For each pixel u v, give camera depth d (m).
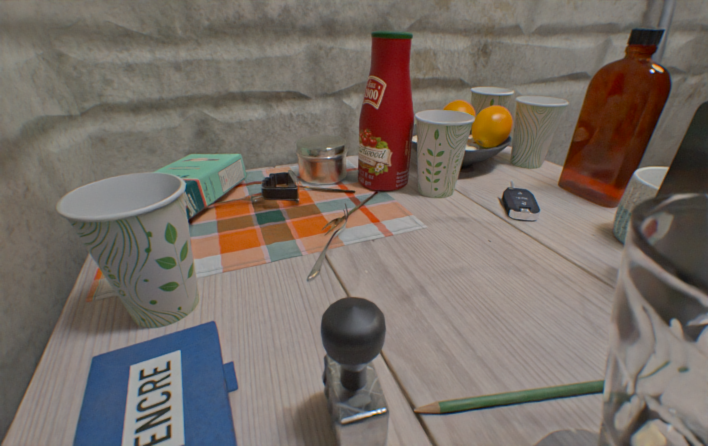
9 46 0.372
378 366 0.254
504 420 0.219
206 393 0.214
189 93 0.551
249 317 0.296
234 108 0.585
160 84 0.531
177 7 0.495
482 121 0.566
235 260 0.366
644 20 0.845
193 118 0.570
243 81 0.571
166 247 0.255
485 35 0.700
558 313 0.302
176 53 0.520
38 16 0.434
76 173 0.475
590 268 0.358
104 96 0.507
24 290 0.313
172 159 0.586
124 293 0.262
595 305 0.310
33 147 0.377
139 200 0.291
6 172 0.322
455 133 0.445
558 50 0.786
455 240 0.404
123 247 0.236
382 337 0.166
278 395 0.233
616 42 0.843
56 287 0.367
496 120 0.557
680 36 0.920
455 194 0.516
